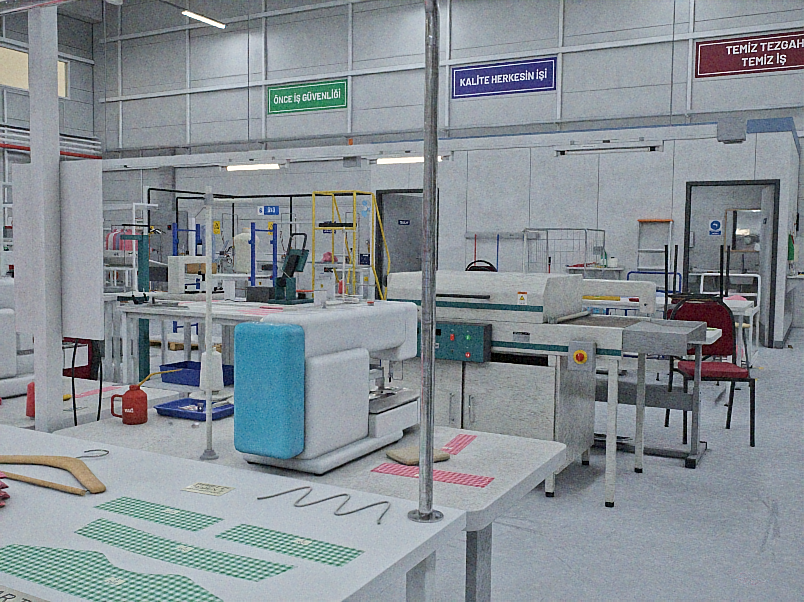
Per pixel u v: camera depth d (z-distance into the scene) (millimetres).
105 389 2616
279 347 1600
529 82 14597
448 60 15274
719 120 4238
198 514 1364
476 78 15093
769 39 12663
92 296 2020
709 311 5423
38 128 2012
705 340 4201
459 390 4136
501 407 4028
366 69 16154
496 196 11728
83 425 2107
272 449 1621
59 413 2085
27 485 1520
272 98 17410
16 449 1781
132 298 6105
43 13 1994
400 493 1563
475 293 4073
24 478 1531
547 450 1907
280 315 1703
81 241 2030
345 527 1315
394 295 4303
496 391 4036
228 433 2038
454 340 4033
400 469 1724
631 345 3722
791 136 9884
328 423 1718
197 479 1572
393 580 1170
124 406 2123
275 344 1604
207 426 1794
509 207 11639
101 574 1114
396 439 1947
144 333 6215
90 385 2694
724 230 13124
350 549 1215
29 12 2006
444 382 4175
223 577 1112
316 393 1674
